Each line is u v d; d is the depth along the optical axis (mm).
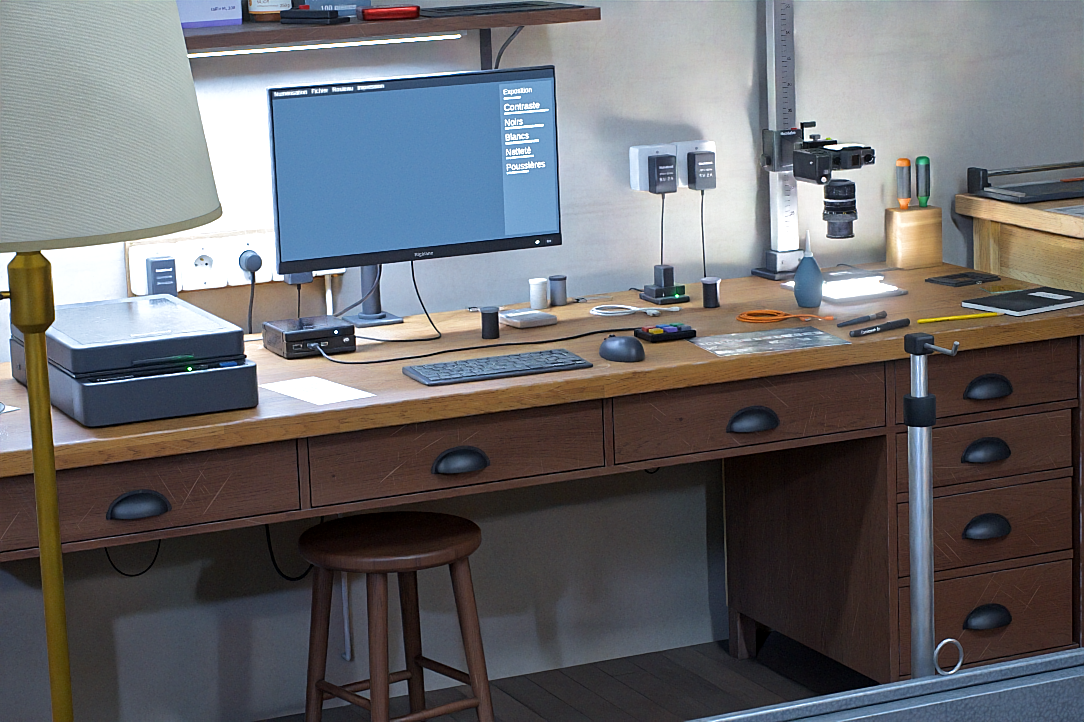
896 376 4797
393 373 4591
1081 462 4981
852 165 5111
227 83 4954
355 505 4413
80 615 4996
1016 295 5026
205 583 5086
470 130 4879
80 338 4358
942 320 4861
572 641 5422
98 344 4302
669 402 4620
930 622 2902
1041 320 4854
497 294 5239
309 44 4778
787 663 5393
